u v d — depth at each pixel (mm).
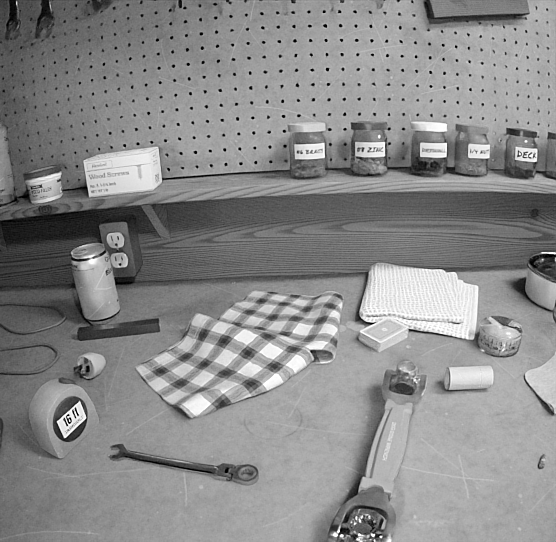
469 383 437
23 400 463
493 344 499
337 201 726
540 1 551
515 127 654
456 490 320
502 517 280
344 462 373
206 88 651
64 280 799
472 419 403
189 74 641
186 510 326
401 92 644
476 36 593
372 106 656
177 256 773
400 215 732
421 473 347
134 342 594
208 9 596
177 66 635
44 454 379
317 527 305
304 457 383
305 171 630
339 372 507
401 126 667
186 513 323
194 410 438
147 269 785
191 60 631
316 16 598
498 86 627
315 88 648
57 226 753
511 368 473
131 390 490
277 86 648
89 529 296
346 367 515
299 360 507
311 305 652
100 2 568
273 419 437
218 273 785
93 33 607
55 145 687
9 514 295
